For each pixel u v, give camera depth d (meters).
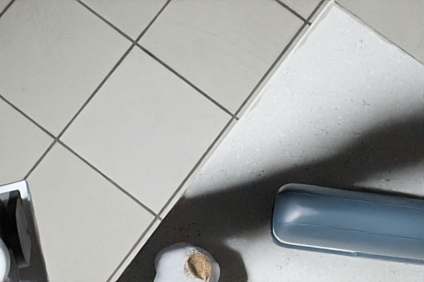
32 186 1.554
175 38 1.624
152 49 1.618
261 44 1.628
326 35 0.784
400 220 0.685
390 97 0.774
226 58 1.620
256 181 0.753
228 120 1.594
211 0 1.643
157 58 1.614
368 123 0.768
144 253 0.736
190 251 0.698
